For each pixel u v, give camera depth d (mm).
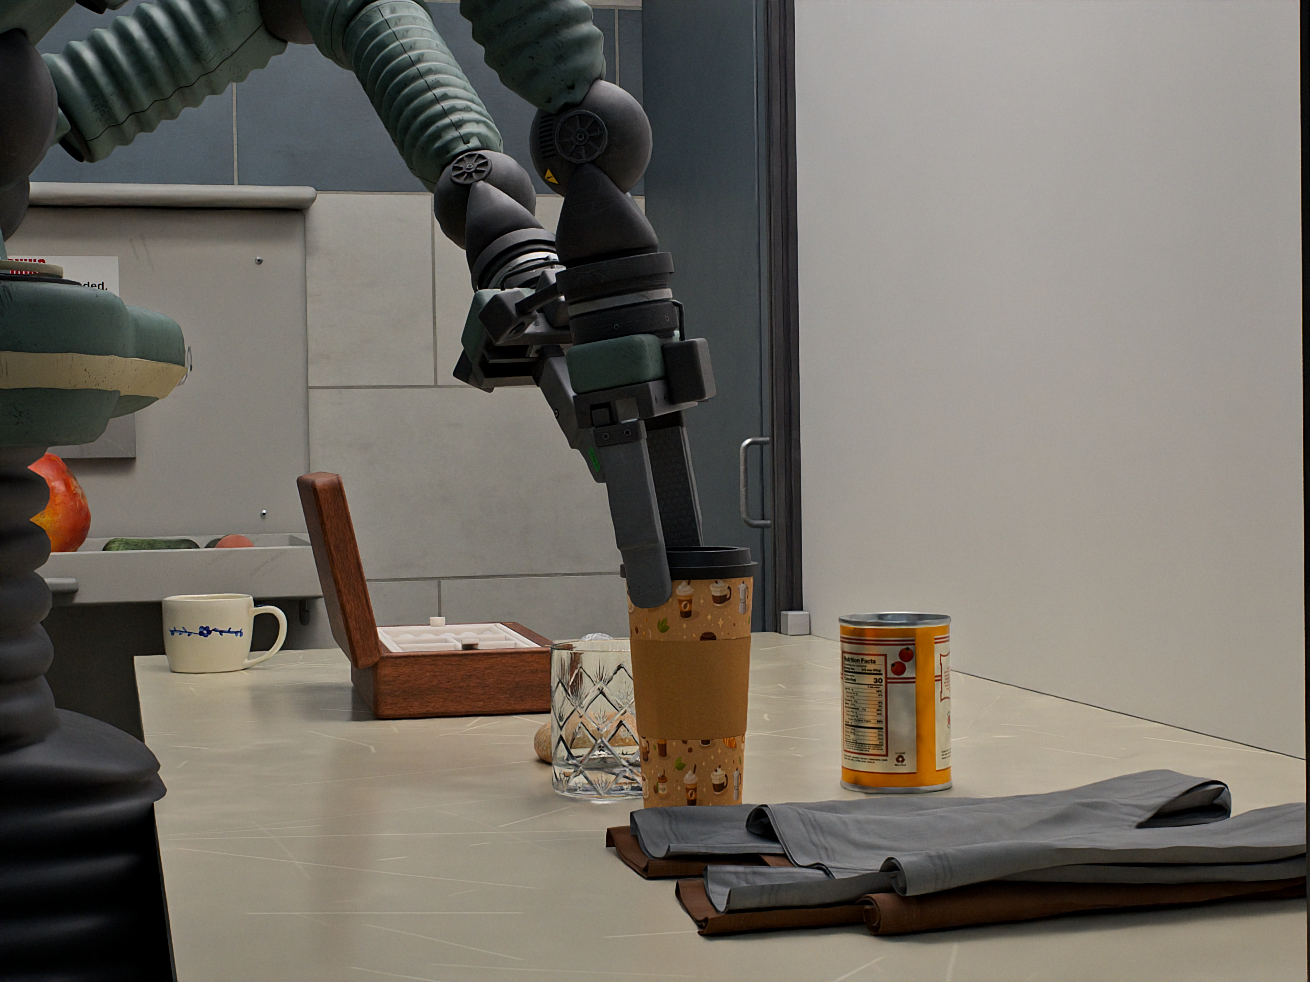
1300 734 1467
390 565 3348
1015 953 922
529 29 1214
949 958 915
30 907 1302
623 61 3425
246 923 1004
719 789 1238
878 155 2238
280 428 3272
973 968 897
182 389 3234
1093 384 1763
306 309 3287
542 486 3406
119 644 3248
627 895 1054
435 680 1763
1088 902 983
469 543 3379
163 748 1608
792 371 2504
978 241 1988
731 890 961
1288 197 1468
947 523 2076
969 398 2016
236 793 1390
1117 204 1715
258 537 3214
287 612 3310
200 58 1616
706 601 1225
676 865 1093
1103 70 1734
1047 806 1191
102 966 1330
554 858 1152
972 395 2009
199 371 3240
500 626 2019
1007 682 1945
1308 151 746
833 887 972
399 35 1560
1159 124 1644
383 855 1168
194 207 3247
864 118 2277
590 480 3426
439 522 3366
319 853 1177
